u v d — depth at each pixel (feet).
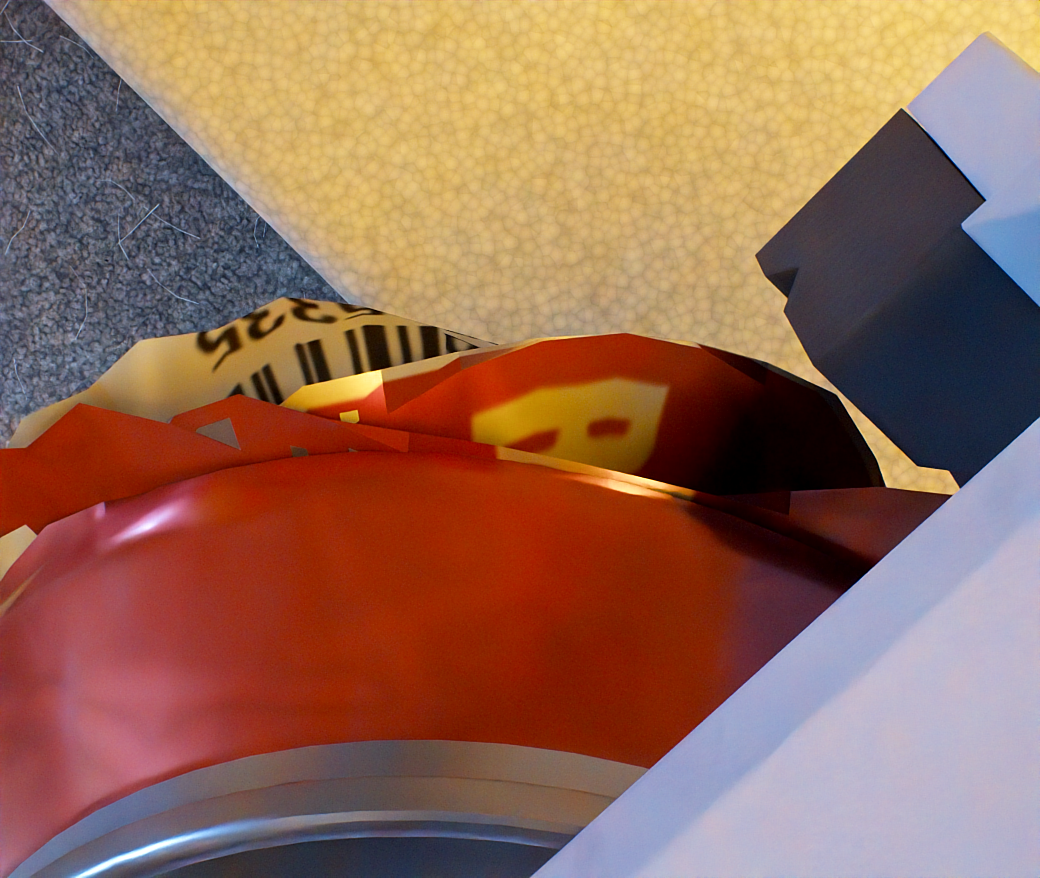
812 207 0.325
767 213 0.839
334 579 0.299
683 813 0.175
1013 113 0.291
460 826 0.268
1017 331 0.288
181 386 0.351
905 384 0.290
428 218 0.837
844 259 0.303
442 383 0.323
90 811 0.302
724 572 0.297
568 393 0.325
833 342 0.288
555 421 0.326
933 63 0.827
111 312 3.894
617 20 0.821
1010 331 0.288
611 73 0.826
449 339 0.345
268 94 0.825
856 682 0.167
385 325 0.345
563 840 0.267
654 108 0.829
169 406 0.352
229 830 0.276
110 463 0.326
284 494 0.309
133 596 0.312
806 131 0.832
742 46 0.824
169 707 0.301
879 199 0.308
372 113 0.827
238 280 3.886
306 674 0.293
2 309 3.889
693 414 0.331
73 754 0.308
